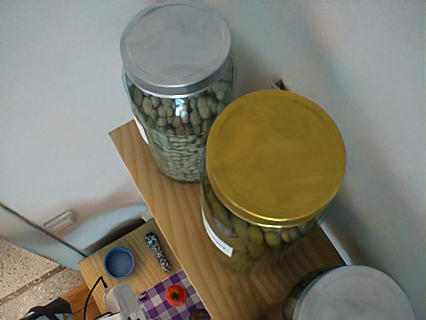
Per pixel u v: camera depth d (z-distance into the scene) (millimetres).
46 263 2089
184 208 462
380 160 301
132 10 551
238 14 396
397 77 237
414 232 303
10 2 429
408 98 238
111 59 614
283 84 388
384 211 331
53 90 596
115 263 1217
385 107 263
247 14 378
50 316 870
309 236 447
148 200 466
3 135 611
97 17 526
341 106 314
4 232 849
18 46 488
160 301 1178
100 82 646
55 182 825
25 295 2021
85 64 590
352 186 364
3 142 625
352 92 290
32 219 901
